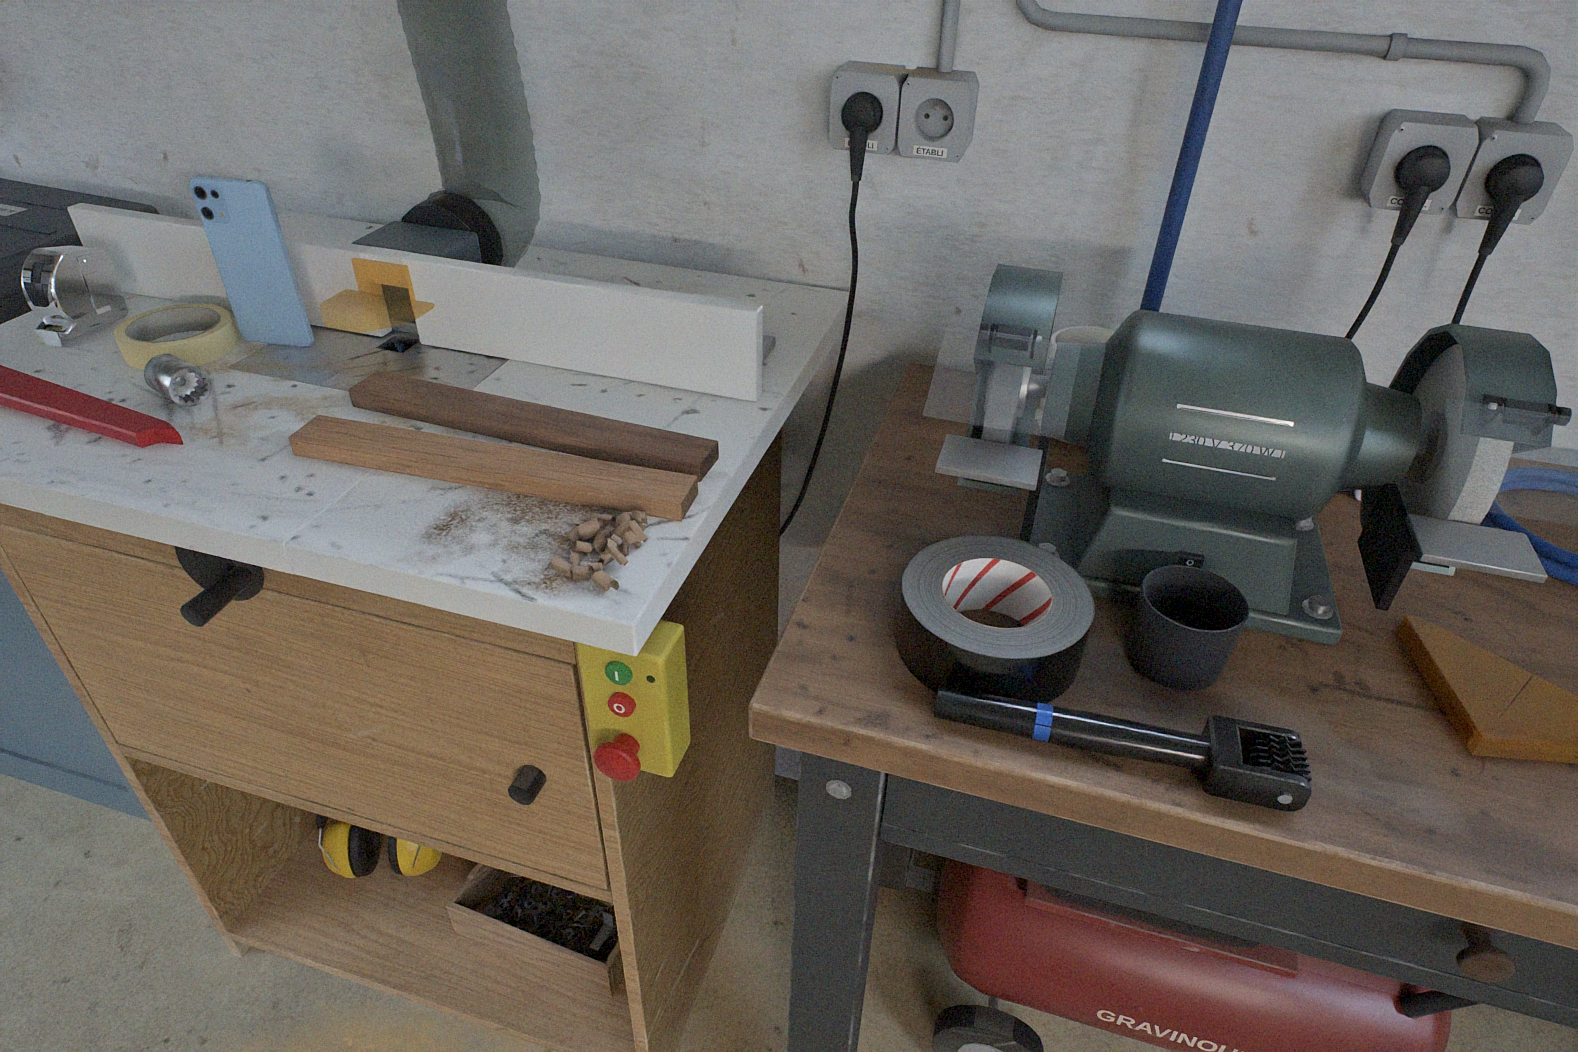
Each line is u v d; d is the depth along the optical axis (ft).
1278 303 3.274
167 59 4.014
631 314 2.873
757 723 2.178
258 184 2.831
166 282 3.356
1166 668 2.193
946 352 3.733
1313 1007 3.536
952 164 3.329
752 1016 4.379
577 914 4.435
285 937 4.391
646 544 2.348
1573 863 1.877
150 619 3.062
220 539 2.379
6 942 4.573
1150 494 2.374
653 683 2.436
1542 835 1.928
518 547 2.321
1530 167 2.669
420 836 3.354
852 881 2.584
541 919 4.406
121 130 4.292
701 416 2.853
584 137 3.668
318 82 3.868
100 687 3.420
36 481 2.496
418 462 2.525
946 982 4.530
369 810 3.355
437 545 2.323
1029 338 2.134
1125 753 2.018
